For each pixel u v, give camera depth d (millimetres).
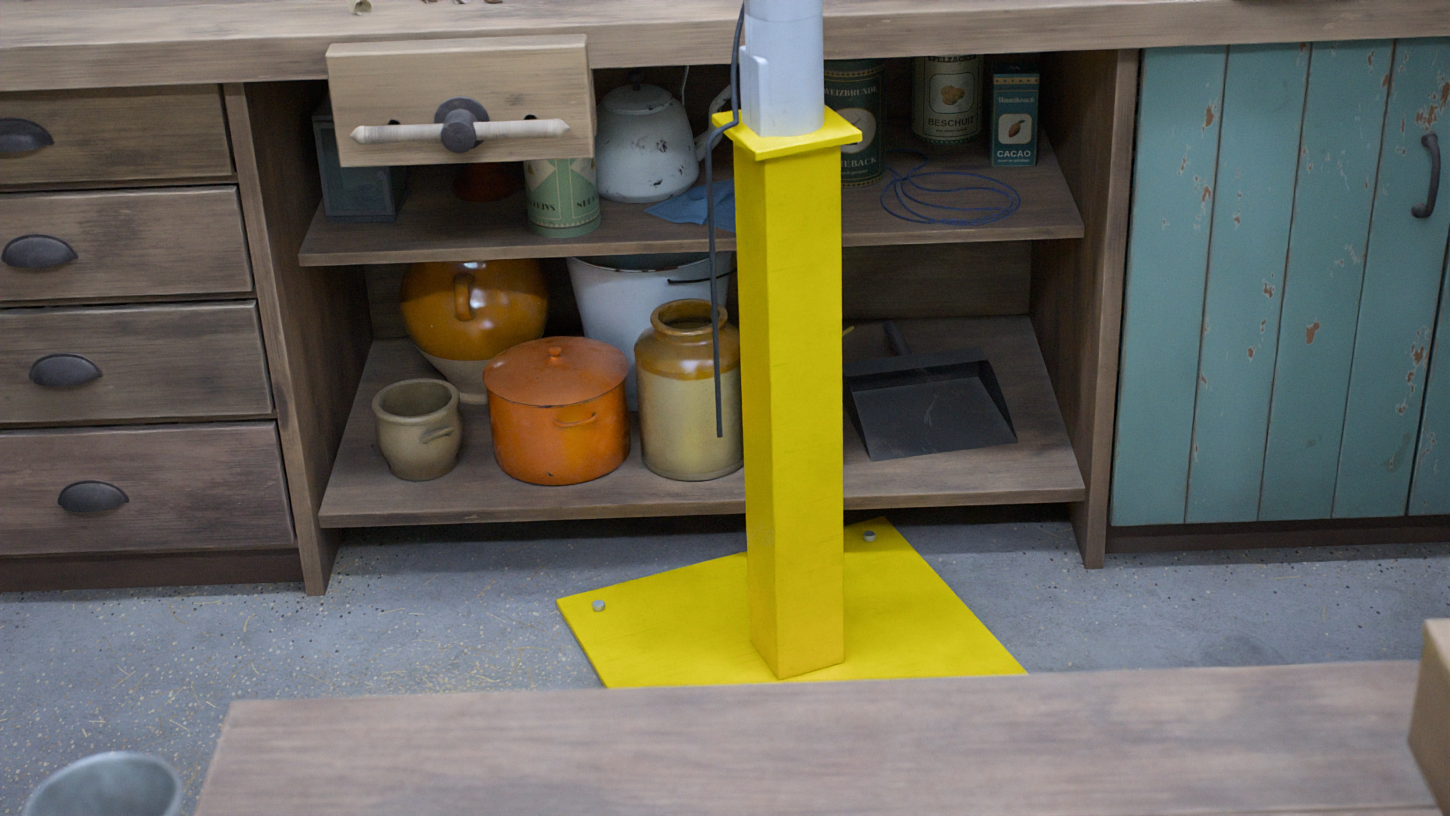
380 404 2990
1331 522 2949
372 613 2909
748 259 2465
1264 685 1420
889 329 3246
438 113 2447
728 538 3050
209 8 2593
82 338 2732
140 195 2630
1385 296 2704
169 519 2875
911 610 2843
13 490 2849
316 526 2910
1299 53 2536
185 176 2617
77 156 2602
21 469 2833
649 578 2940
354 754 1391
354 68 2424
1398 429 2805
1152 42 2495
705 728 1402
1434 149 2569
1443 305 2711
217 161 2607
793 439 2538
